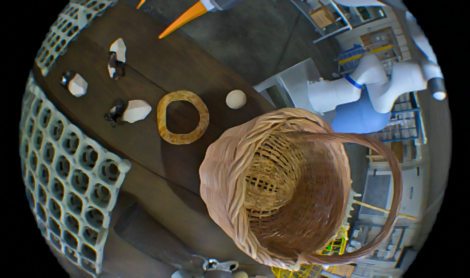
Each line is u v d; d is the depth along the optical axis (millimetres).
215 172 230
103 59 235
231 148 208
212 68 379
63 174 159
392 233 1732
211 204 235
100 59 230
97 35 215
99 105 236
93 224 172
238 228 176
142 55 287
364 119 1139
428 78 128
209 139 361
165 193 298
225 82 395
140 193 270
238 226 176
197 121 350
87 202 169
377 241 118
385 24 1810
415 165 2155
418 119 903
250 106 429
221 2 150
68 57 173
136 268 225
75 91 178
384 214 2421
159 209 286
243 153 187
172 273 268
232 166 185
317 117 277
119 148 257
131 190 261
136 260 232
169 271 266
